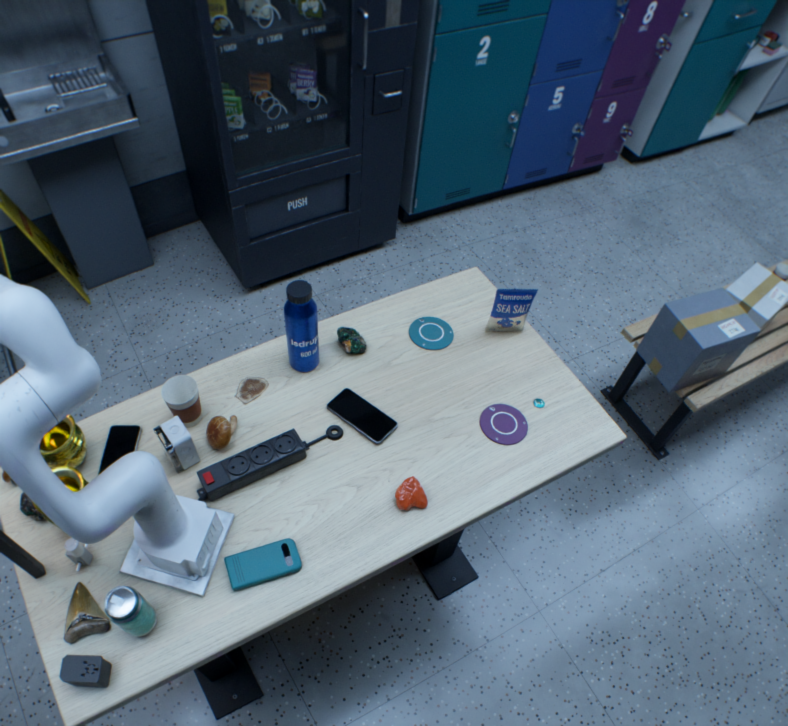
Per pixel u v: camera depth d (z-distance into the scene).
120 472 0.804
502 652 1.991
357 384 1.257
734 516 2.279
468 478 1.171
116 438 1.159
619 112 2.850
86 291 2.624
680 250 3.010
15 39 1.848
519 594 2.084
